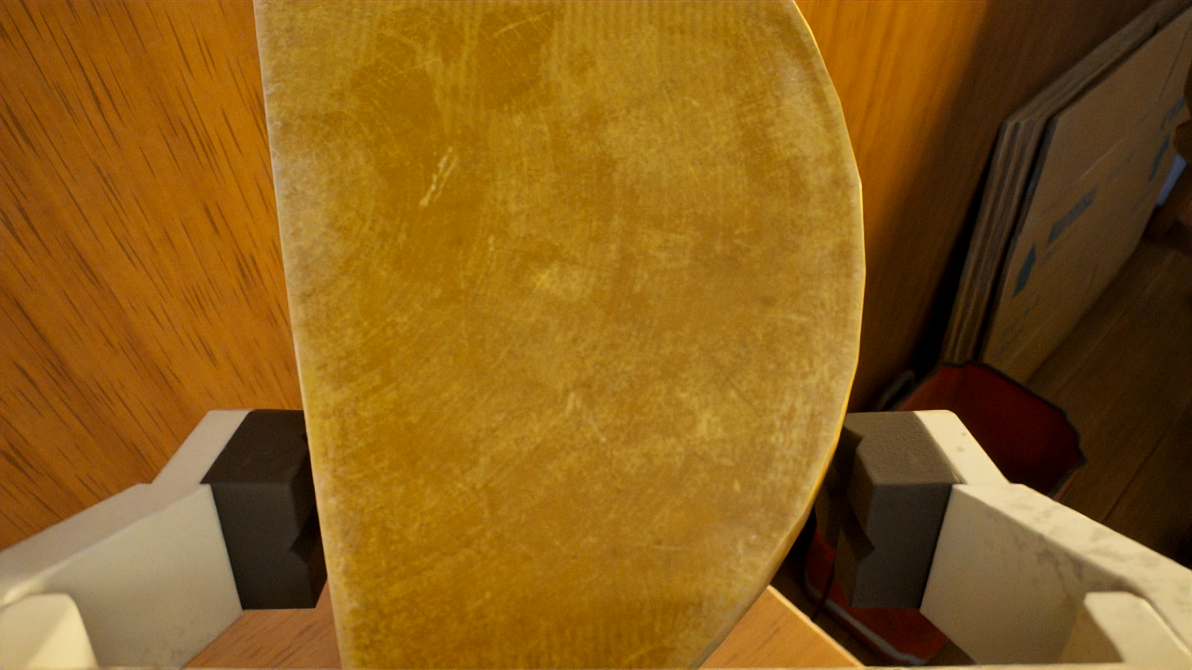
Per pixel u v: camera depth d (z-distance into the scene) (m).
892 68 0.592
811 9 0.472
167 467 0.084
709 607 0.081
